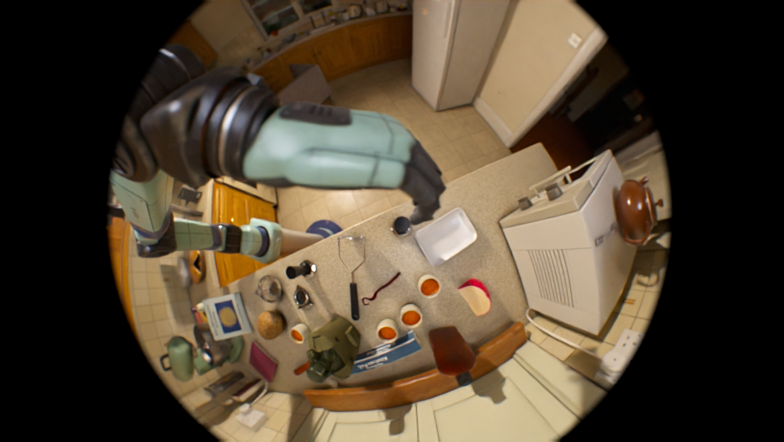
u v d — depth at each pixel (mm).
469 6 397
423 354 363
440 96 1350
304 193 1516
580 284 153
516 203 435
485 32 612
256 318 418
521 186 445
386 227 456
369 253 444
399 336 384
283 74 1376
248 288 447
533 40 417
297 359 376
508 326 351
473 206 447
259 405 207
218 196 708
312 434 137
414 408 234
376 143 76
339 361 249
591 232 134
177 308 316
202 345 213
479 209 443
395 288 417
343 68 1746
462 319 378
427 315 392
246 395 207
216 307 332
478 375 265
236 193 902
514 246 374
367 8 990
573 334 162
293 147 60
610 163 150
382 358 330
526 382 153
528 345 252
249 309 427
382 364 325
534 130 1477
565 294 195
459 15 484
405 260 432
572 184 213
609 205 134
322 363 214
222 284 537
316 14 996
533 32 360
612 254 112
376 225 460
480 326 365
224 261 623
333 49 1376
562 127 1466
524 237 321
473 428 110
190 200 531
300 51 1189
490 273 400
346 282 431
